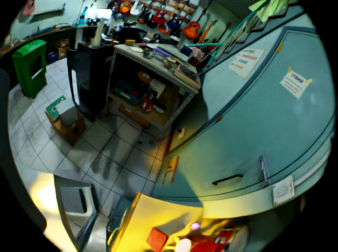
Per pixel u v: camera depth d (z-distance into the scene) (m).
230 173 0.320
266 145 0.227
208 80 1.283
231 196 0.230
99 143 0.981
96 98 1.153
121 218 0.274
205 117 0.863
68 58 0.616
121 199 0.544
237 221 0.221
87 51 0.535
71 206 0.270
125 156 1.039
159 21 1.921
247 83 0.488
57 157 0.580
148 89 1.260
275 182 0.110
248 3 0.634
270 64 0.313
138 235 0.138
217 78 1.022
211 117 0.766
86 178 0.651
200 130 0.803
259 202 0.113
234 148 0.388
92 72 0.666
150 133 1.426
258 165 0.216
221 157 0.435
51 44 1.085
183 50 1.202
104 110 1.303
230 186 0.272
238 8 1.026
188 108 1.495
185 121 1.306
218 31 1.879
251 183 0.197
